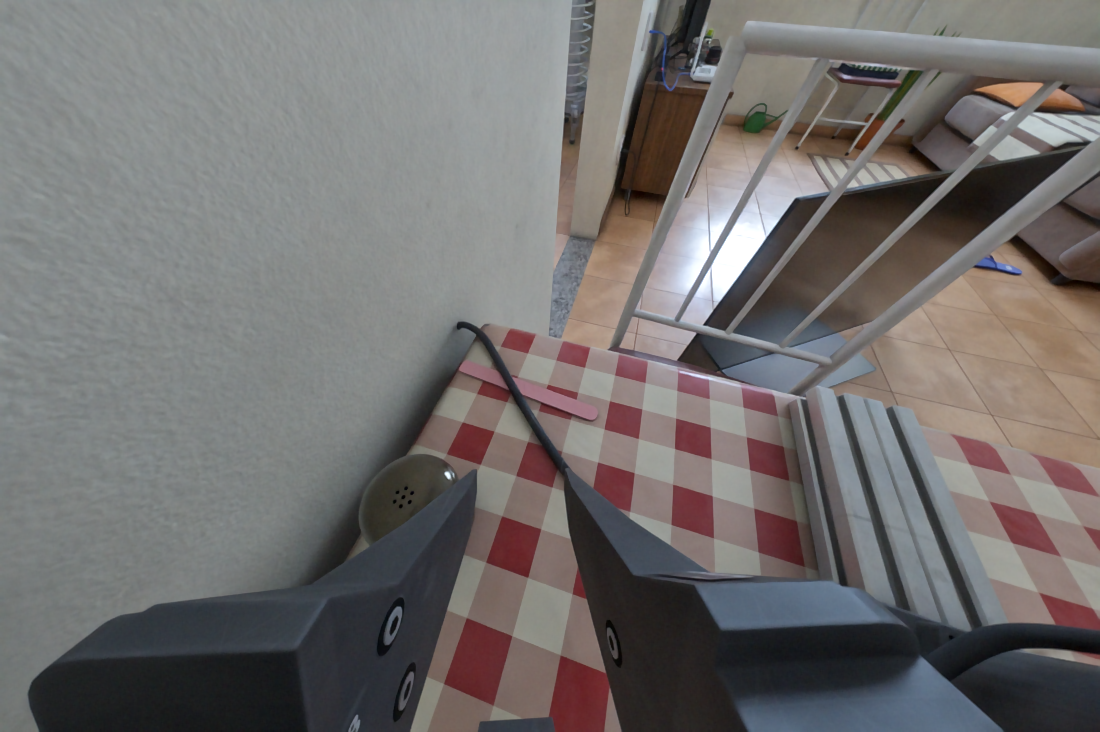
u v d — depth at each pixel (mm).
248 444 124
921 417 1073
